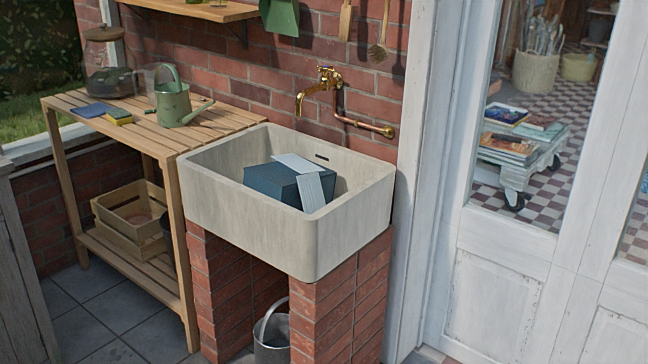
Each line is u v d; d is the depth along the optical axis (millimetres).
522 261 1726
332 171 1723
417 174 1650
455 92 1633
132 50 2419
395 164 1691
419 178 1653
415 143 1594
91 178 2513
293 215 1374
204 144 1790
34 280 1780
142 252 2246
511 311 1824
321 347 1600
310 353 1589
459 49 1568
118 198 2486
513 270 1761
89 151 2461
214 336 1945
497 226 1739
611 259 1532
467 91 1635
